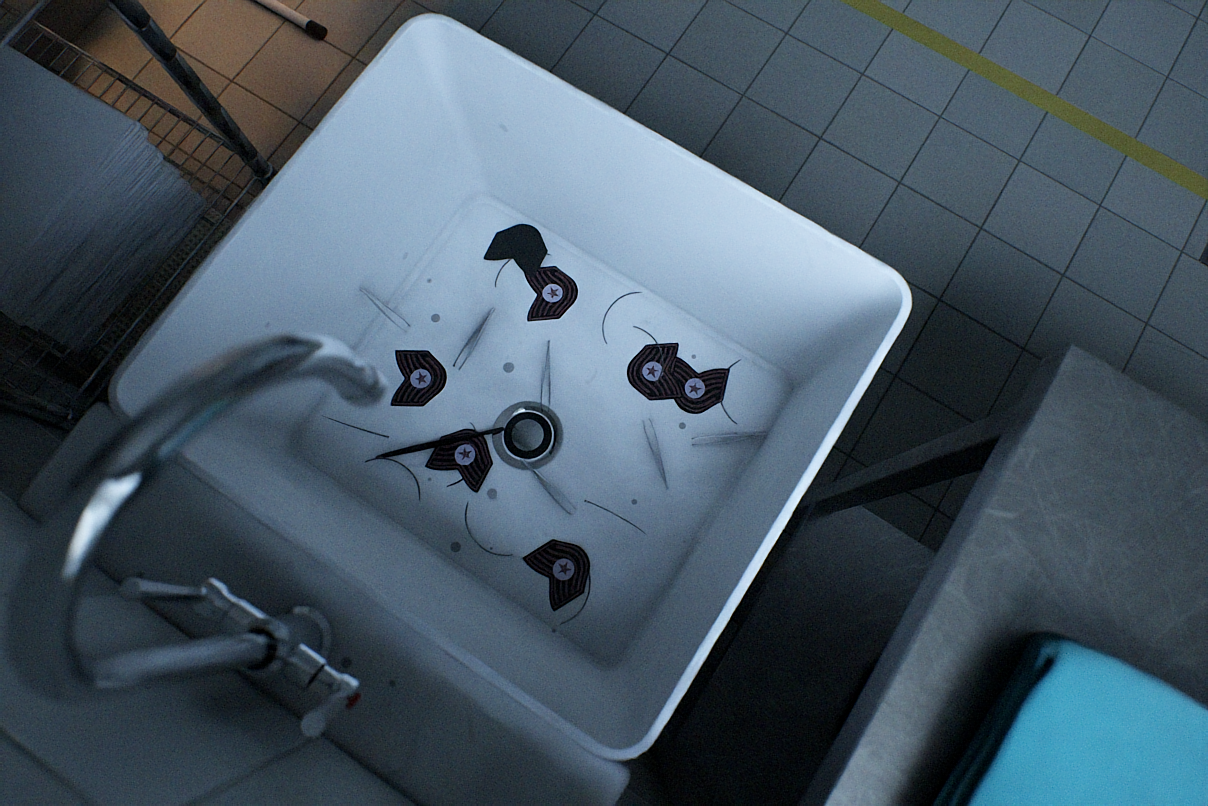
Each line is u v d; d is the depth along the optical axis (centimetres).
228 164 165.4
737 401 96.8
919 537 147.2
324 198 76.5
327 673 54.3
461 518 93.4
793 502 63.0
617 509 93.7
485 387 97.2
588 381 97.4
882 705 55.6
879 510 148.4
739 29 173.4
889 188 164.3
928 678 56.0
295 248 76.8
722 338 98.5
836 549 127.0
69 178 82.6
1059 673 50.4
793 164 165.5
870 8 174.8
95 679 33.5
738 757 119.6
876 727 55.3
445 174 94.2
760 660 123.0
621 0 175.1
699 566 83.1
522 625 85.5
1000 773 49.3
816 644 123.5
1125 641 56.6
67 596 28.0
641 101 169.0
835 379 75.8
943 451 80.8
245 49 172.1
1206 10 175.4
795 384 95.6
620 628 90.5
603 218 89.8
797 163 165.6
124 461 27.7
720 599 64.0
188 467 63.6
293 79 170.2
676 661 65.1
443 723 59.0
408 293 100.1
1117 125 168.1
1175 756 49.9
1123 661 51.1
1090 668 50.5
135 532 62.3
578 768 58.3
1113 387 61.2
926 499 148.9
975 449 74.1
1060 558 58.0
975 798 49.2
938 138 167.1
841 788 54.3
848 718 59.2
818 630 124.0
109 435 64.2
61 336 92.9
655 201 79.9
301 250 77.8
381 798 55.2
